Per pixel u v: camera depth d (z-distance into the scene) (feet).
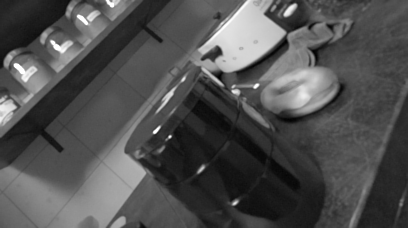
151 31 2.447
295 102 0.809
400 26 0.759
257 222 0.547
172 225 1.039
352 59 0.838
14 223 1.800
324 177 0.596
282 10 1.396
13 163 1.926
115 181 1.978
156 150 0.598
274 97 0.941
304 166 0.592
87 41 2.341
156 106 0.971
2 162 1.666
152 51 2.395
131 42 2.397
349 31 0.985
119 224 1.600
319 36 1.088
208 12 2.630
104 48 1.729
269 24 1.419
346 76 0.800
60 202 1.881
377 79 0.681
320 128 0.727
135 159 0.691
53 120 2.054
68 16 1.841
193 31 2.529
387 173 0.509
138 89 2.252
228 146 0.556
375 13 0.924
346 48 0.916
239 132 0.574
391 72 0.658
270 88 1.011
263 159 0.558
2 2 1.582
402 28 0.745
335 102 0.754
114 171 2.001
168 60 2.386
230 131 0.570
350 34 0.962
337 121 0.692
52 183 1.916
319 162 0.641
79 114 2.112
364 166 0.533
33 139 1.945
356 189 0.512
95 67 1.926
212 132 0.562
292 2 1.845
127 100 2.206
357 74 0.763
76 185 1.933
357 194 0.503
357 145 0.584
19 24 1.901
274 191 0.538
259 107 1.162
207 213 0.615
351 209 0.492
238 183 0.546
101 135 2.079
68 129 2.061
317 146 0.686
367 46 0.822
